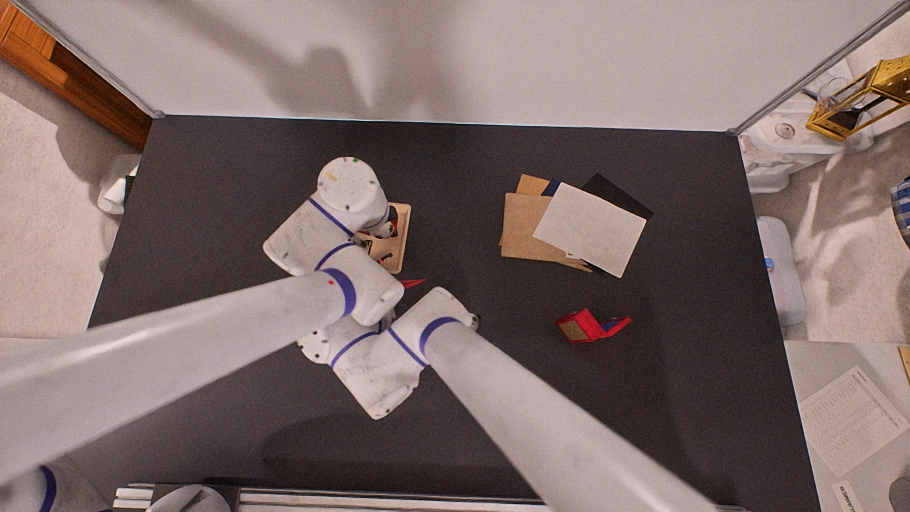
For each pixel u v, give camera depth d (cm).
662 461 74.6
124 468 74.1
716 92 83.6
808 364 92.2
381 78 83.0
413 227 89.3
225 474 73.8
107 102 122.5
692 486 73.3
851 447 86.7
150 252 87.4
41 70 101.7
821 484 84.5
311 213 50.2
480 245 88.0
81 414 21.1
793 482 73.5
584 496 21.3
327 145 96.0
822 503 83.4
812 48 71.1
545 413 27.1
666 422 76.7
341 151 95.5
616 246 87.7
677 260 87.0
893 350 93.3
